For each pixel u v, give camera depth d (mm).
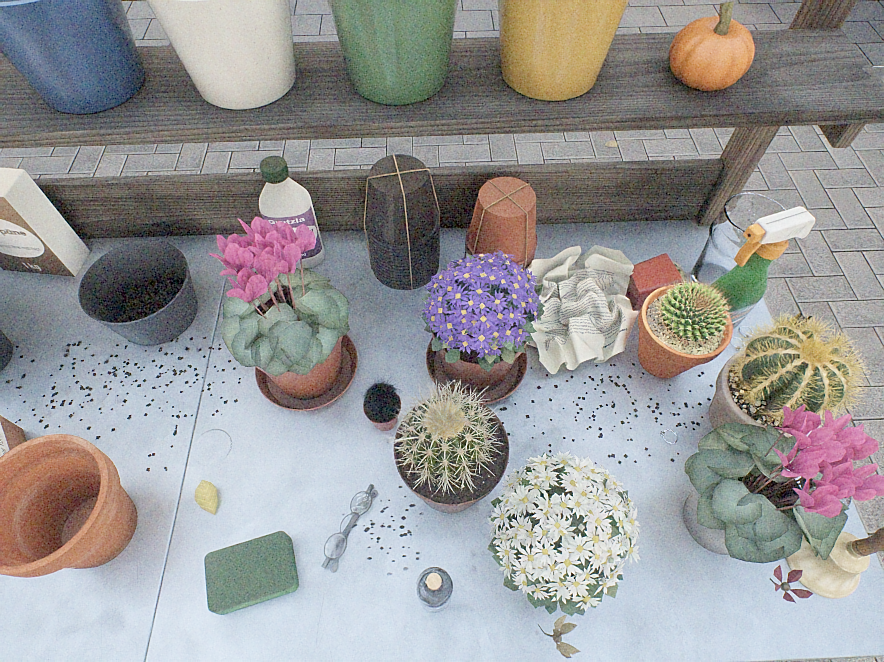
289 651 607
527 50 537
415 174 743
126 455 729
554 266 864
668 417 754
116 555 656
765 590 638
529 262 839
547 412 759
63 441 609
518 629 617
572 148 2348
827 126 634
